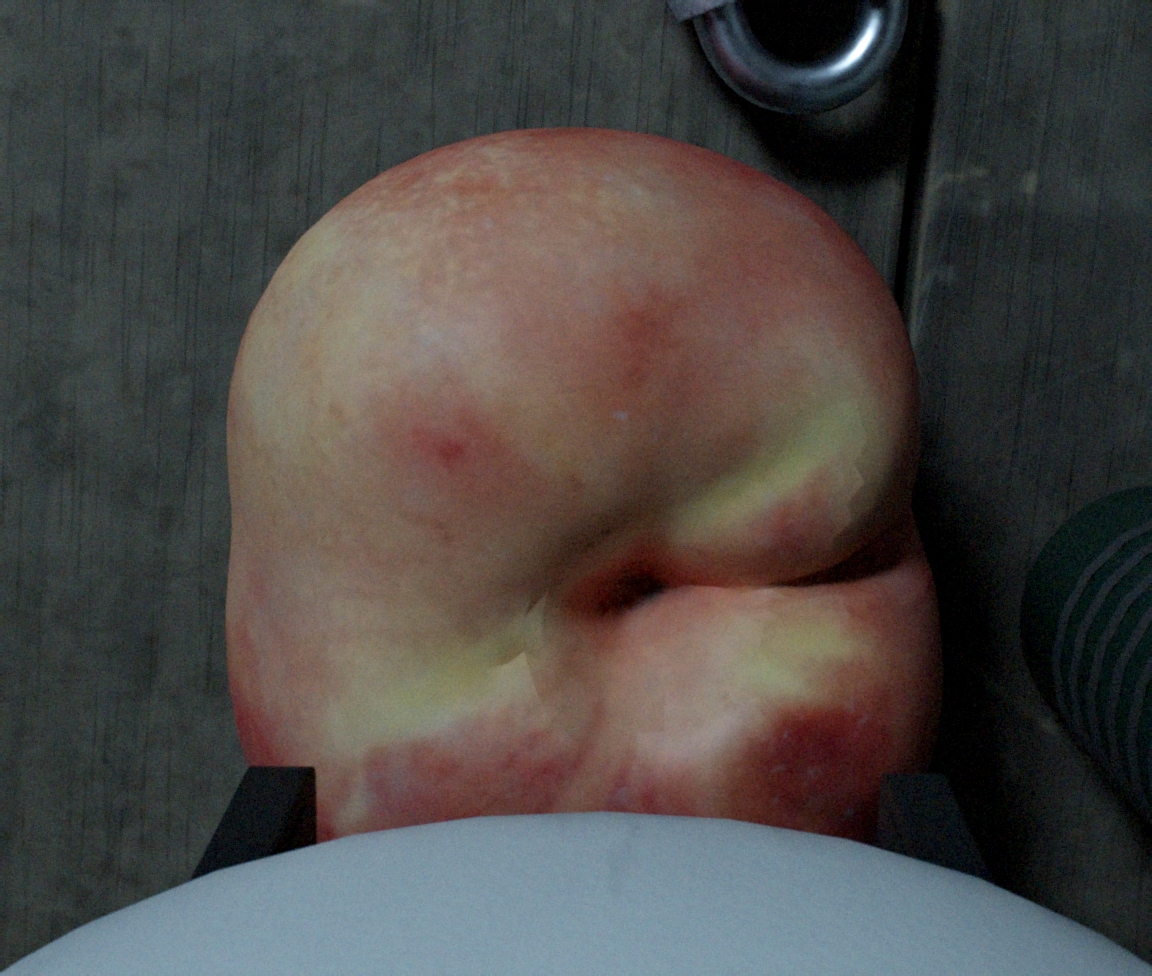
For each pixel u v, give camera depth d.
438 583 0.118
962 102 0.196
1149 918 0.217
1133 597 0.176
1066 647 0.188
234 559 0.138
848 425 0.127
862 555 0.143
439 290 0.119
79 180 0.182
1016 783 0.211
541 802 0.119
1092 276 0.202
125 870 0.196
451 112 0.187
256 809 0.080
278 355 0.125
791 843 0.056
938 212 0.198
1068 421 0.204
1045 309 0.202
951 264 0.199
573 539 0.119
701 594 0.132
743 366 0.123
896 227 0.198
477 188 0.127
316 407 0.120
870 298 0.136
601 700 0.124
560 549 0.120
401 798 0.119
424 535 0.117
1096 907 0.216
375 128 0.186
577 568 0.123
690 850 0.053
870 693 0.126
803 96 0.177
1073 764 0.212
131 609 0.191
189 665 0.193
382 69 0.185
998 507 0.205
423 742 0.118
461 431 0.115
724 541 0.125
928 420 0.202
